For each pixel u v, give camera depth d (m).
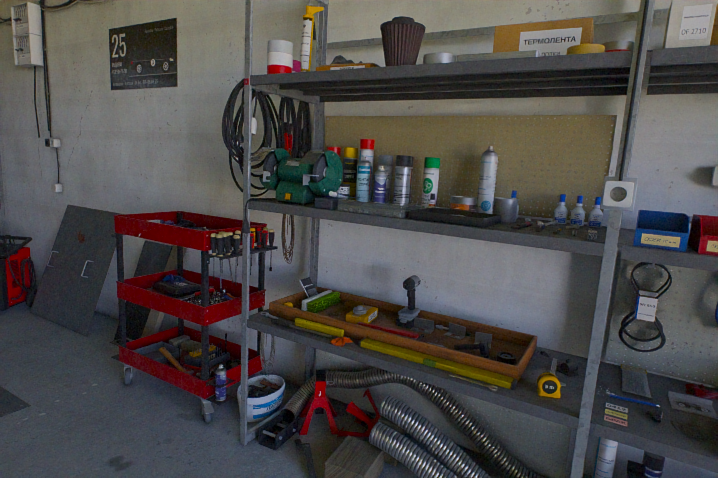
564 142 1.736
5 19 3.896
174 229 2.203
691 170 1.613
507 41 1.518
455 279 2.112
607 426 1.304
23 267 3.623
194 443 2.099
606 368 1.703
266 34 2.508
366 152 1.994
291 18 2.411
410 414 1.938
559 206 1.705
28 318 3.499
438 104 2.056
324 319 1.917
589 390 1.313
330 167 1.823
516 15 1.847
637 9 1.639
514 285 1.977
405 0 2.078
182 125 2.942
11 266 3.534
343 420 2.358
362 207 1.895
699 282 1.571
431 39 1.966
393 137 2.099
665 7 1.597
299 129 2.240
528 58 1.294
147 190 3.205
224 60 2.689
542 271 1.910
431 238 2.149
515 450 1.975
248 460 2.003
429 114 2.083
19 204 4.196
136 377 2.682
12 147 4.138
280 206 1.826
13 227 4.311
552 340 1.922
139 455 1.994
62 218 3.836
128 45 3.121
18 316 3.528
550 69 1.270
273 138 2.568
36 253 4.139
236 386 2.645
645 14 1.135
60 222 3.861
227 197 2.809
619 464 1.845
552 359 1.757
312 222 2.359
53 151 3.786
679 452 1.217
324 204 1.736
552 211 1.787
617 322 1.715
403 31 1.516
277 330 1.913
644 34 1.149
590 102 1.748
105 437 2.105
